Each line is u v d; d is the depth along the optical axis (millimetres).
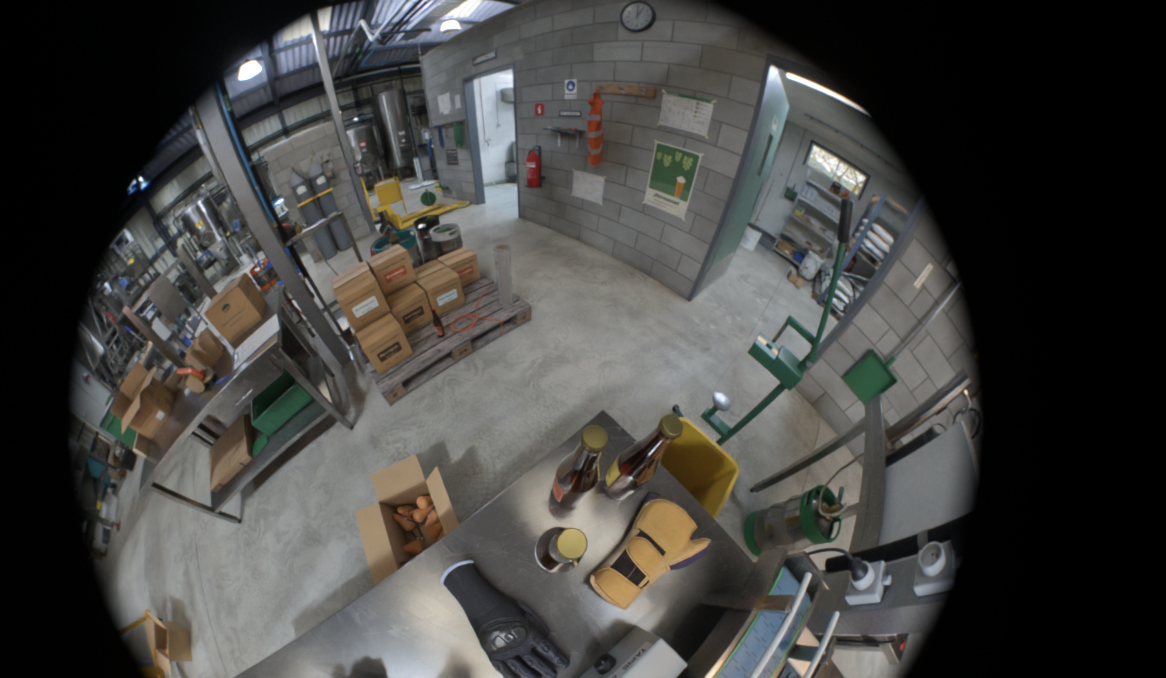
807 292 2616
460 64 1562
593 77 1111
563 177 2215
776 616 220
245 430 1184
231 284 773
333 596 1019
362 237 3324
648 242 2073
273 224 826
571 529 223
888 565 157
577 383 1644
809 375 1448
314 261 3025
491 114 3101
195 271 637
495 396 1609
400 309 1544
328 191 2268
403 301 1535
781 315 2156
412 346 1676
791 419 1471
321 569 1086
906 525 183
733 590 350
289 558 1094
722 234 1541
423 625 352
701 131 993
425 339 1686
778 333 634
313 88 2399
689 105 884
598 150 1625
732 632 232
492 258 2497
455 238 1972
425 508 1211
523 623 331
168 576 797
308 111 2935
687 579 374
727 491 761
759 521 1037
